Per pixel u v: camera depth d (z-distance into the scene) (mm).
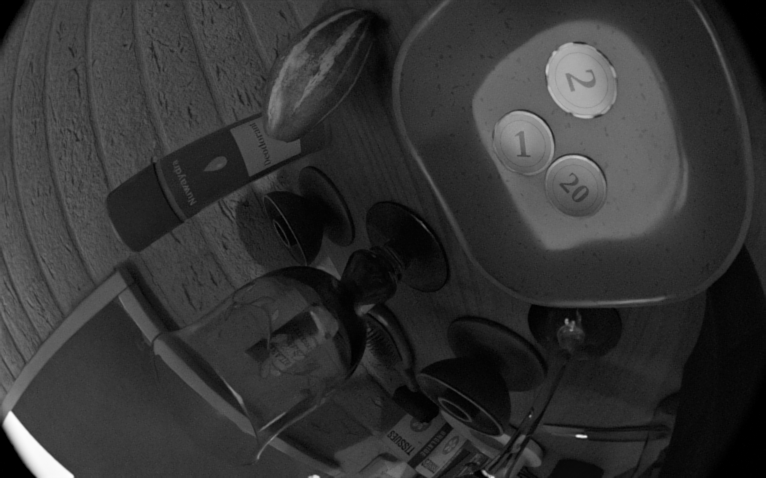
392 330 256
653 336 54
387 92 113
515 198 87
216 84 237
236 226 272
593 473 95
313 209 216
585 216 65
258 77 269
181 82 207
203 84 226
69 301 123
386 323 257
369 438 408
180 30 185
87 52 95
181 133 220
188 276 236
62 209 121
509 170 84
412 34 61
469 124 84
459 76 73
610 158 50
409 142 89
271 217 247
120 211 87
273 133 98
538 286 82
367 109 131
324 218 237
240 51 247
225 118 253
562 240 77
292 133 100
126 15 117
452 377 126
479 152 88
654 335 53
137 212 94
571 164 61
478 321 151
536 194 79
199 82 222
